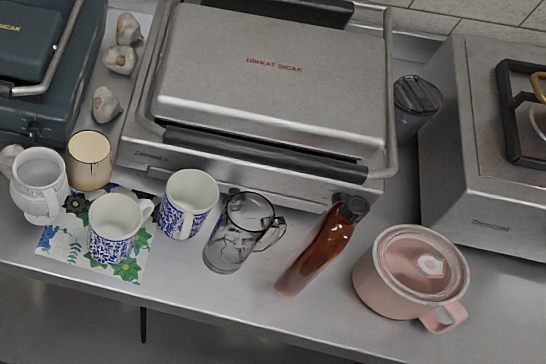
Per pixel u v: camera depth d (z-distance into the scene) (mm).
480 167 815
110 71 1110
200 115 837
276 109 818
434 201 876
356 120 807
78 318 1585
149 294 877
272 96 831
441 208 851
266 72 855
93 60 1067
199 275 892
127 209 871
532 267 894
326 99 827
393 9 1053
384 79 848
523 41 1037
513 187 800
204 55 873
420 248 865
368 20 1085
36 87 835
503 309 860
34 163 904
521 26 1015
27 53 862
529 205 789
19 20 898
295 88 838
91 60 1038
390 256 899
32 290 1628
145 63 977
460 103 878
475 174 812
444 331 809
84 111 1060
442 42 1064
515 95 882
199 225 890
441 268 807
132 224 883
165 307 885
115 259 884
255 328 860
